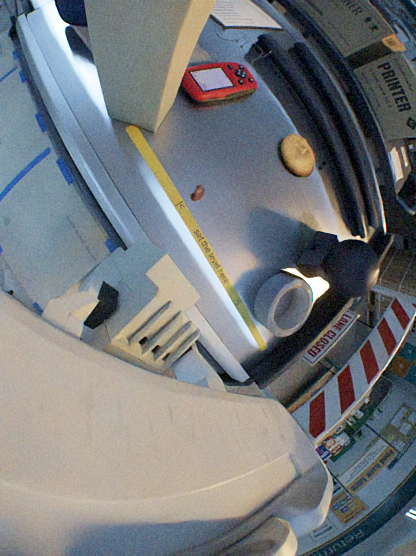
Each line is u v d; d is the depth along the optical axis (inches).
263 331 13.90
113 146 8.09
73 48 4.67
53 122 7.07
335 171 12.43
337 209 13.83
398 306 26.47
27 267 33.30
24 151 26.32
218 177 10.25
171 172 9.42
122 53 2.99
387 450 30.45
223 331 12.71
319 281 14.78
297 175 11.82
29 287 34.30
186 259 10.80
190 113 8.78
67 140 6.81
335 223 14.05
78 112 6.77
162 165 9.18
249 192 11.02
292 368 69.78
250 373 14.21
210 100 8.84
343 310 14.15
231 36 7.39
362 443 67.04
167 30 2.14
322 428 19.00
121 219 8.50
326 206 13.30
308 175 11.72
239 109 9.48
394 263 66.82
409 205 43.49
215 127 9.42
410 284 52.16
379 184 66.92
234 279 12.03
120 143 8.16
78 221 35.75
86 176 7.82
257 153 10.57
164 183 9.45
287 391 74.18
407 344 89.33
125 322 2.68
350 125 10.57
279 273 13.08
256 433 2.30
